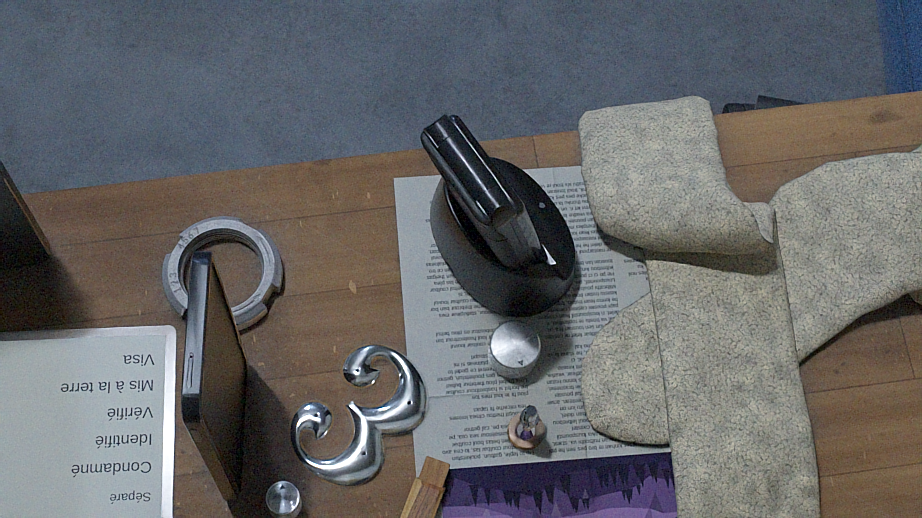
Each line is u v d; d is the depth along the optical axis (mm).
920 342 733
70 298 728
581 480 701
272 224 746
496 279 701
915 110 783
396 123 1622
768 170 767
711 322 714
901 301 741
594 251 745
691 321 714
